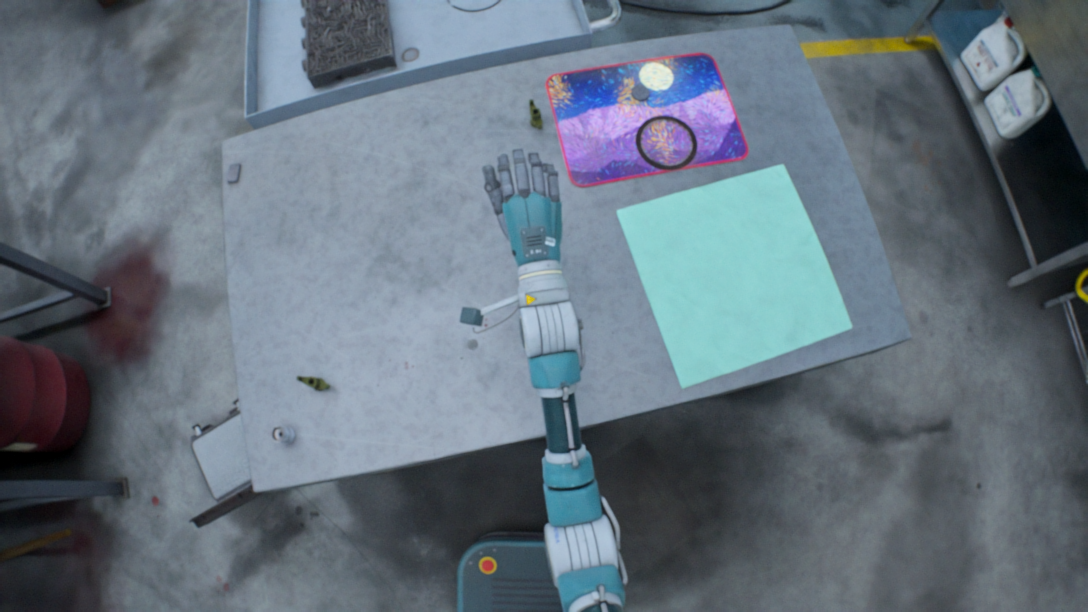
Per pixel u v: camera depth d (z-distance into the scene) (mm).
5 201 2215
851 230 1180
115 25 2417
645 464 1961
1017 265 2101
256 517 1926
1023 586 1823
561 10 1380
